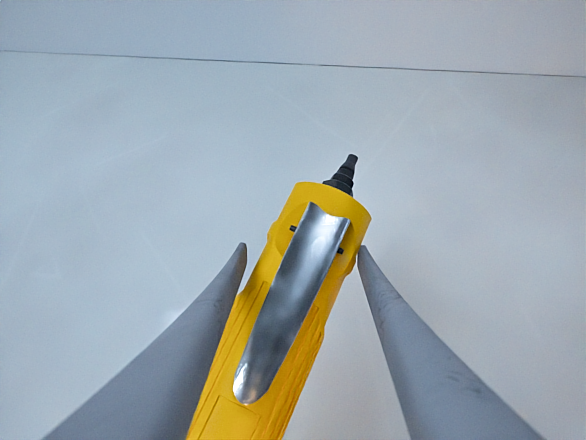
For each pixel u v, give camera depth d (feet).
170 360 0.329
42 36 1.624
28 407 0.883
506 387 0.823
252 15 1.386
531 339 0.872
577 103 1.256
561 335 0.871
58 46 1.645
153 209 1.164
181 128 1.348
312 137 1.272
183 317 0.398
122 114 1.416
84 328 0.976
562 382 0.820
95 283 1.043
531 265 0.967
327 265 0.561
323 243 0.568
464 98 1.312
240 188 1.180
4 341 0.975
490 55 1.327
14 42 1.674
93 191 1.223
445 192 1.109
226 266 0.532
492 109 1.273
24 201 1.225
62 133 1.386
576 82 1.309
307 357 0.551
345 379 0.859
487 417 0.270
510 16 1.228
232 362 0.524
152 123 1.375
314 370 0.875
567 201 1.059
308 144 1.256
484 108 1.278
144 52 1.584
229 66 1.520
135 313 0.986
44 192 1.238
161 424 0.271
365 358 0.880
